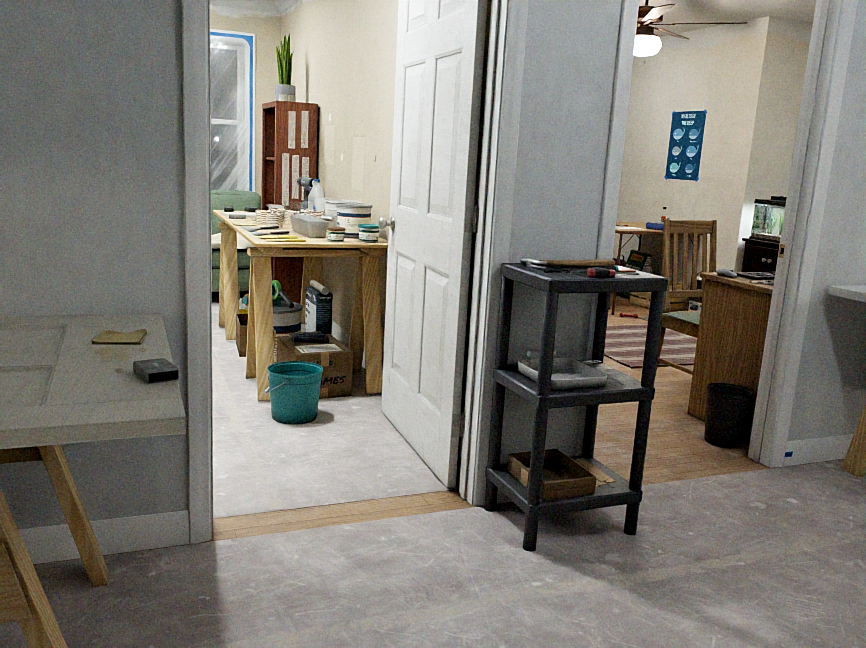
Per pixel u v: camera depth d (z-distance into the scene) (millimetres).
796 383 3297
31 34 1992
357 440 3380
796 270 3175
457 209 2756
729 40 6366
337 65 4926
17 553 1432
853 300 3316
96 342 1853
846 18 2953
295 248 3892
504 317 2620
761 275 3749
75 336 1914
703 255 4355
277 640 1981
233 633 1999
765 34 6011
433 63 2958
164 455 2358
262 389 3796
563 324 2793
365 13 4341
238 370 4322
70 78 2046
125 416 1384
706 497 2993
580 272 2487
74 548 2304
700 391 3916
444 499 2851
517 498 2545
